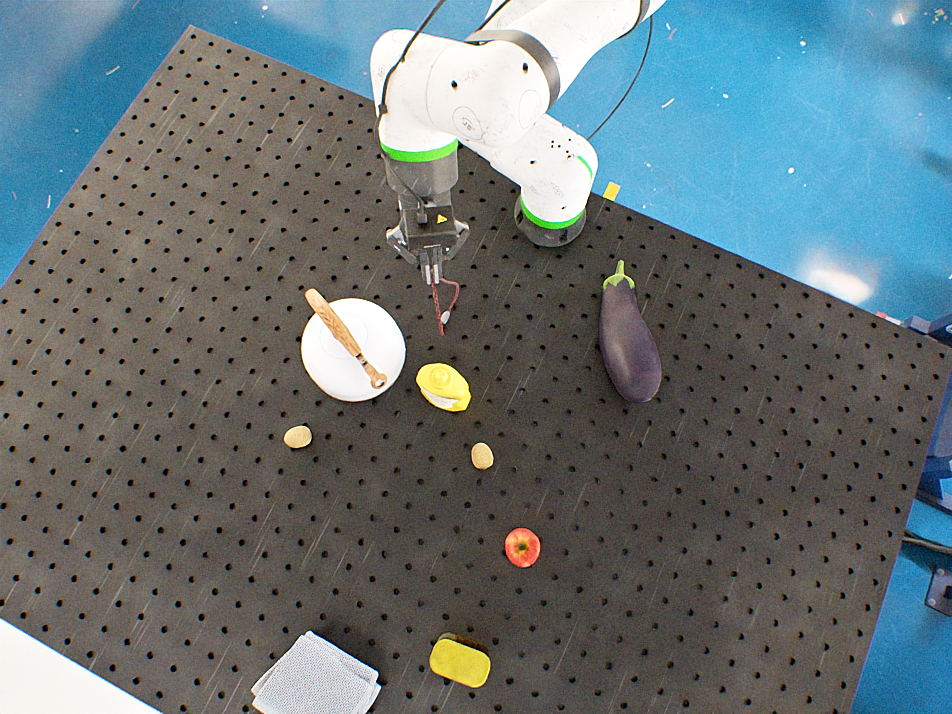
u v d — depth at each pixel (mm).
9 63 2355
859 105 2339
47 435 1238
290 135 1412
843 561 1187
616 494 1216
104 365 1271
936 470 1605
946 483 1981
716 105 2331
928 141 2303
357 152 1402
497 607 1161
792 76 2369
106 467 1219
